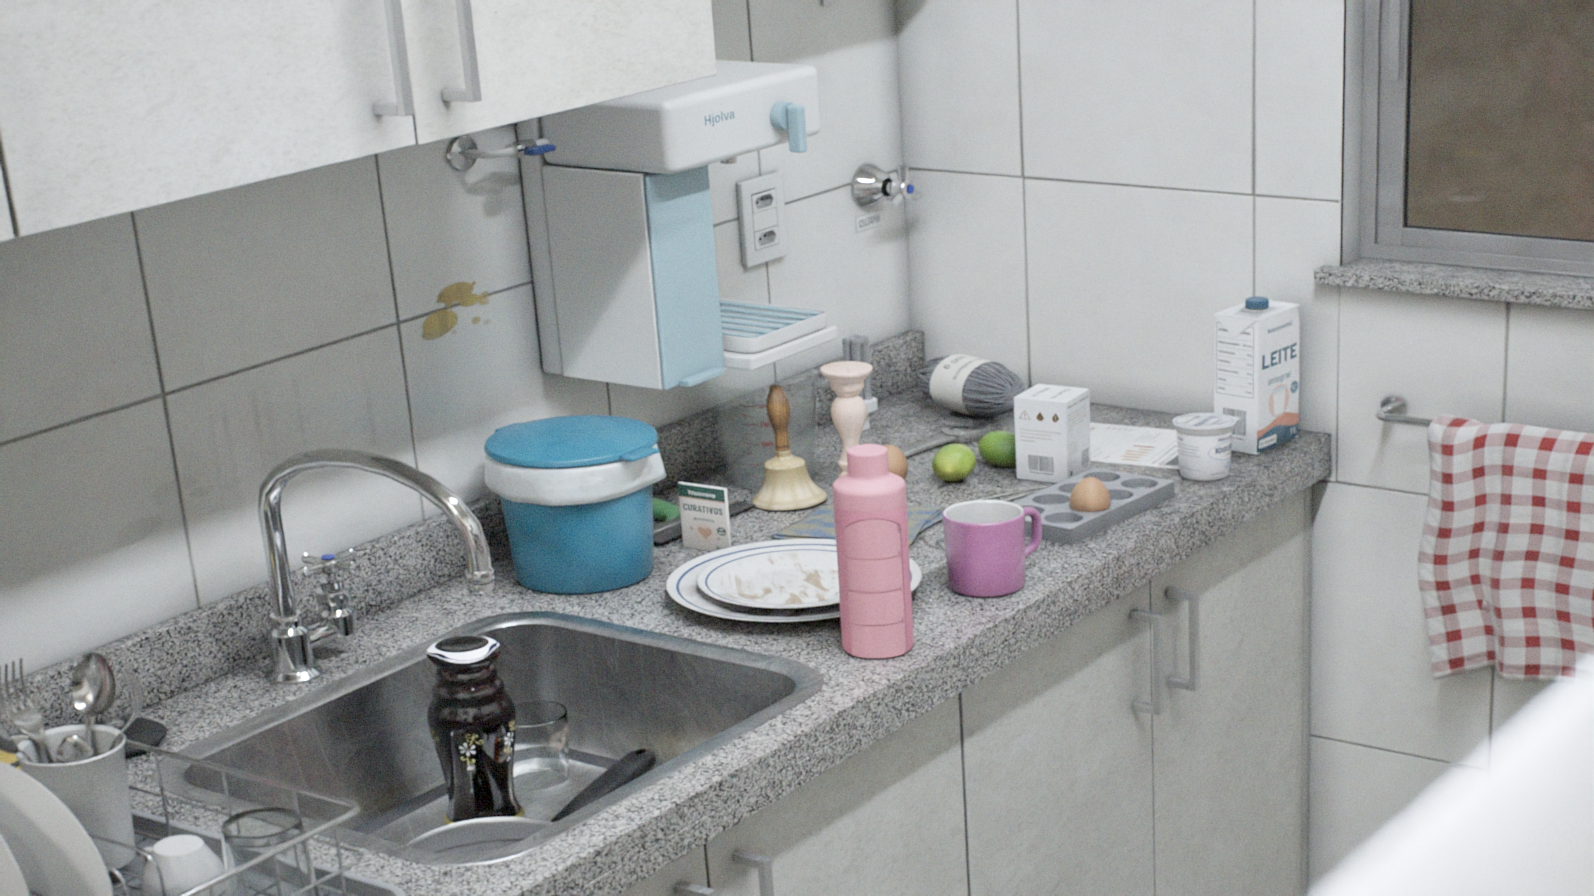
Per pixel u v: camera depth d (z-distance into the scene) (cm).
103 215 191.4
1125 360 324.0
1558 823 36.0
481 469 278.5
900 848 252.9
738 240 307.5
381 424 265.1
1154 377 322.5
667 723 256.2
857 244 327.4
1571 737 38.8
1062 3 311.1
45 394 230.6
